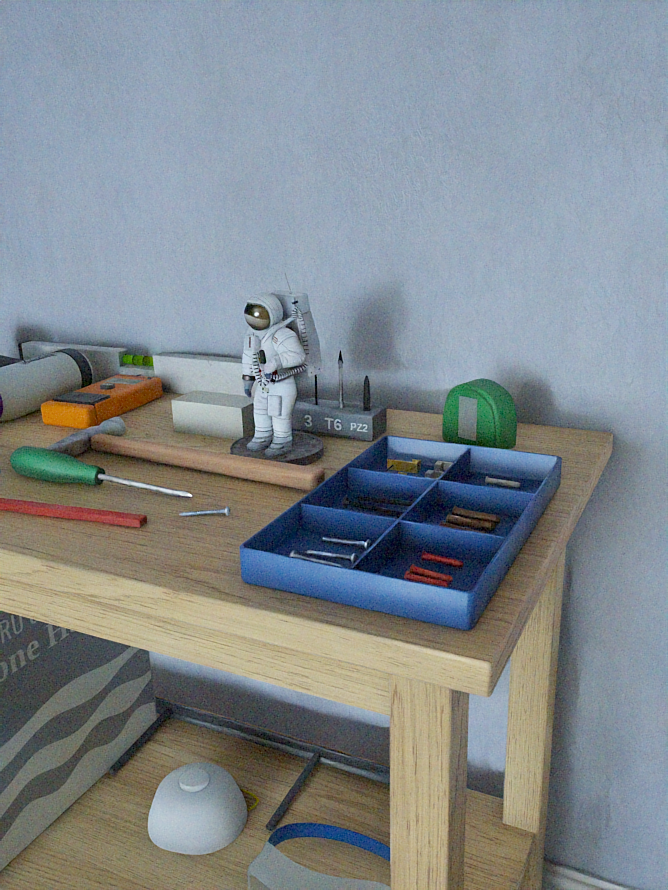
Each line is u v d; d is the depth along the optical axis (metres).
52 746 1.010
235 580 0.594
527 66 0.837
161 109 1.032
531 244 0.889
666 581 0.939
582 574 0.980
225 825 0.984
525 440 0.868
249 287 1.056
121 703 1.120
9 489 0.774
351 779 1.086
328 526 0.651
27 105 1.118
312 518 0.655
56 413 0.950
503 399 0.820
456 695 0.561
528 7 0.821
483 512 0.687
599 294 0.875
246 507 0.719
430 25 0.865
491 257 0.912
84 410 0.934
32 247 1.191
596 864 1.097
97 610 0.696
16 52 1.100
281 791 1.069
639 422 0.897
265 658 0.630
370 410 0.892
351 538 0.645
